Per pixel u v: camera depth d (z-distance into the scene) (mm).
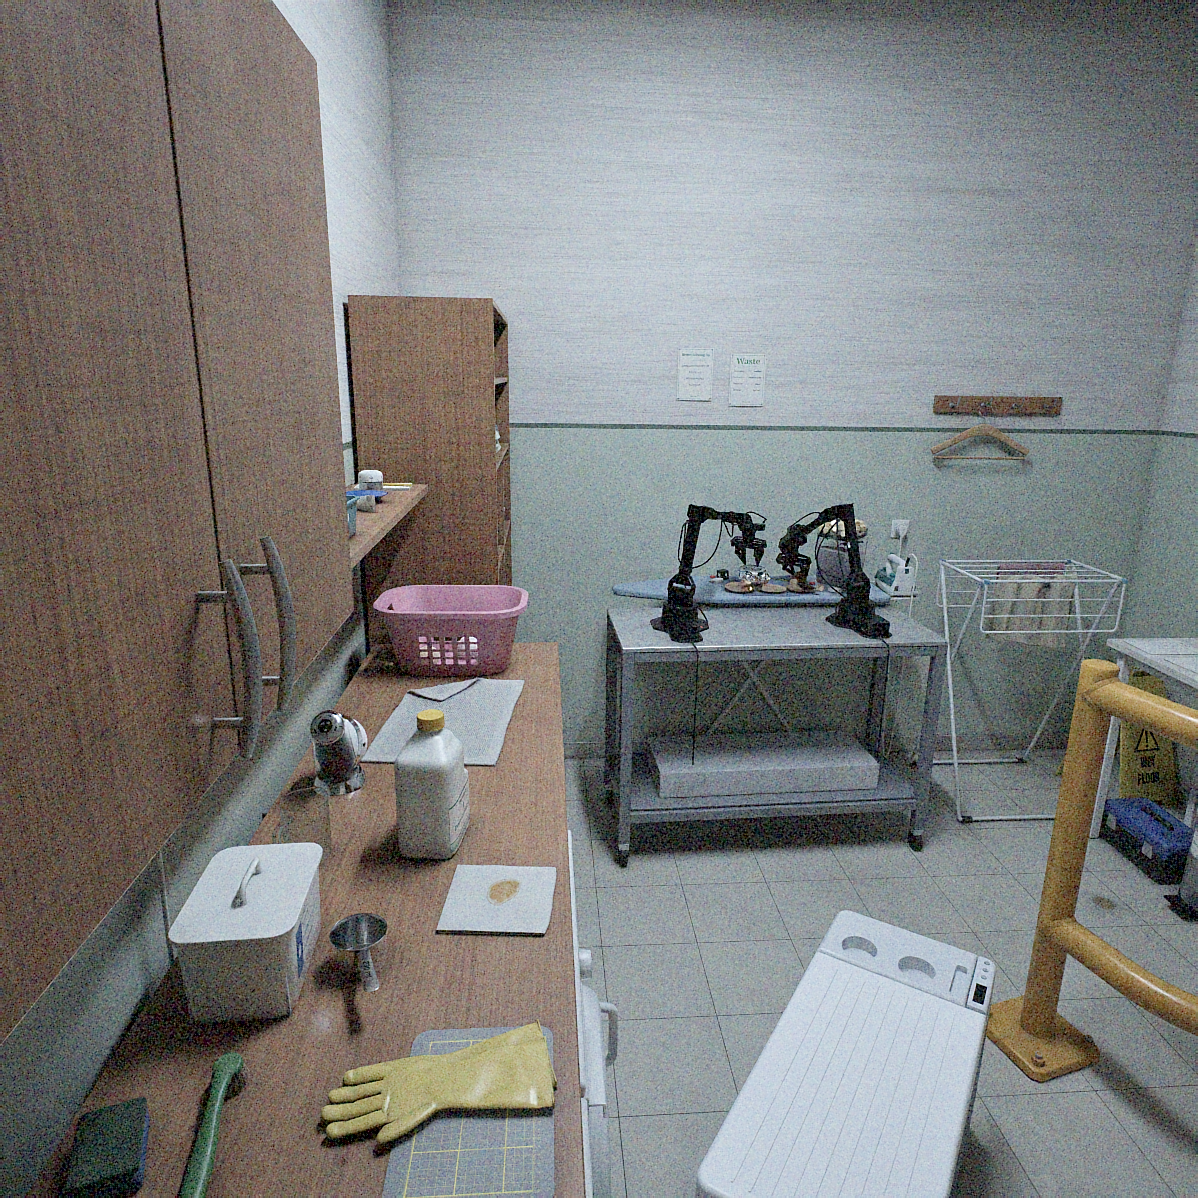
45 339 395
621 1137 1888
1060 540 3661
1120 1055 2142
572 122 3073
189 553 553
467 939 1208
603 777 3576
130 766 474
